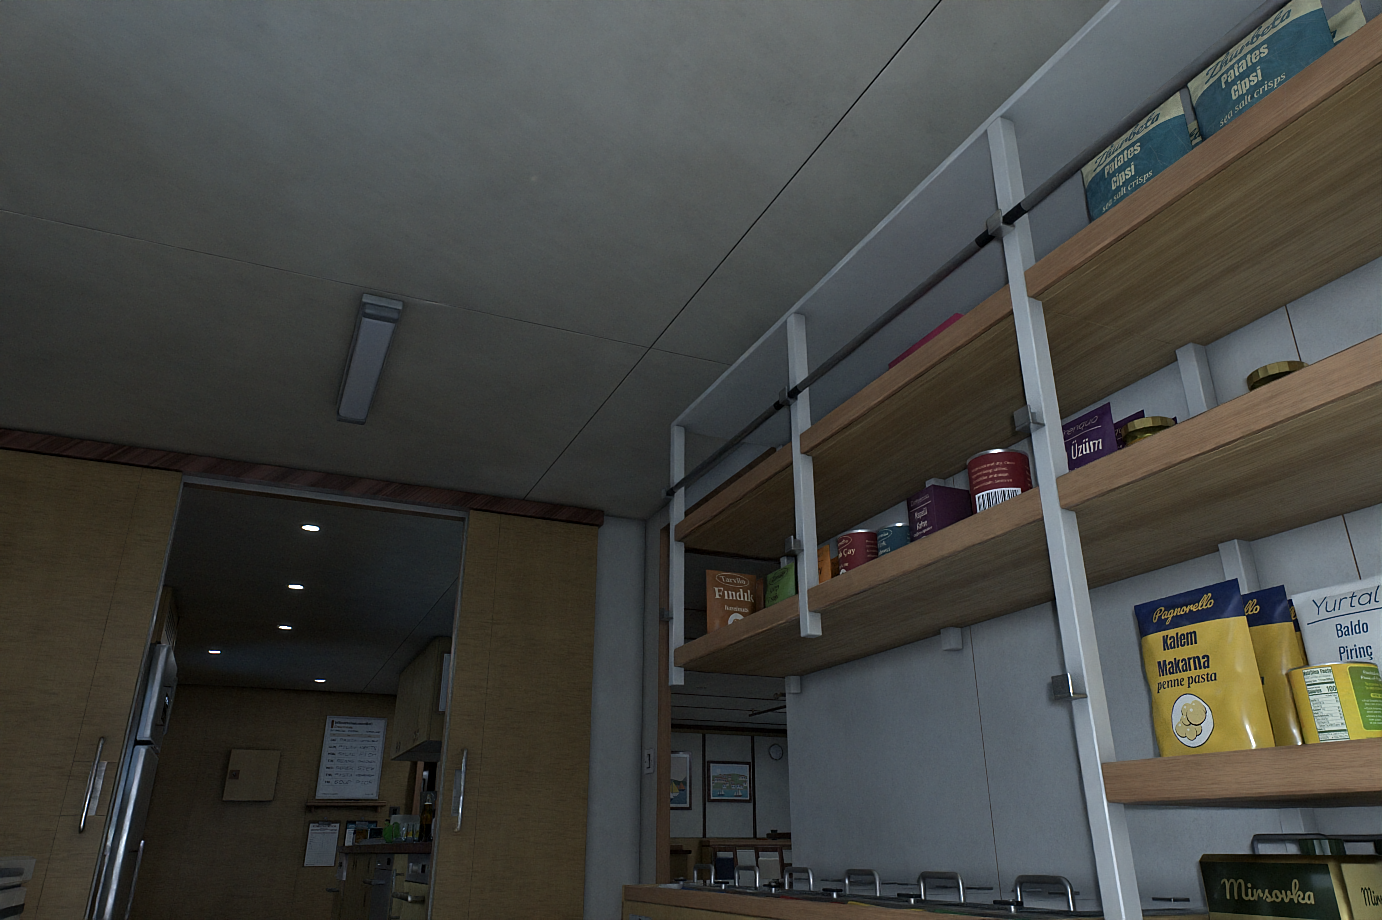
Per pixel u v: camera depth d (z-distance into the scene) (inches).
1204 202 46.11
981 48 60.02
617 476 128.83
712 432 103.49
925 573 60.76
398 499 130.23
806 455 75.60
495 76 62.00
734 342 94.68
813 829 91.13
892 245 71.40
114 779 106.39
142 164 69.96
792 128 66.54
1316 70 39.94
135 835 174.14
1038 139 60.82
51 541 111.75
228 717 289.05
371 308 85.72
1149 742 58.76
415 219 76.02
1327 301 52.77
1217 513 49.93
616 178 71.42
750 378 91.57
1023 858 66.60
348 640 229.46
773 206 74.61
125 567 113.92
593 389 104.30
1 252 80.24
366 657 249.95
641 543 144.91
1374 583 40.09
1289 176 44.39
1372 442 41.23
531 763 125.40
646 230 77.44
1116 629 62.28
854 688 88.44
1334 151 42.83
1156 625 46.35
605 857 126.80
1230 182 44.74
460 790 119.08
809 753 93.81
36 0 56.62
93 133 66.98
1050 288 53.11
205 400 106.56
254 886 277.16
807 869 66.92
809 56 60.52
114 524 115.02
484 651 127.89
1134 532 52.92
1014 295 54.91
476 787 121.58
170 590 180.94
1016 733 68.96
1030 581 62.66
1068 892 46.04
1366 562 48.80
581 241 78.82
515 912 118.47
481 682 126.33
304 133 66.92
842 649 84.15
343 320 90.52
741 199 73.79
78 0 56.60
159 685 175.00
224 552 161.00
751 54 60.35
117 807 166.16
